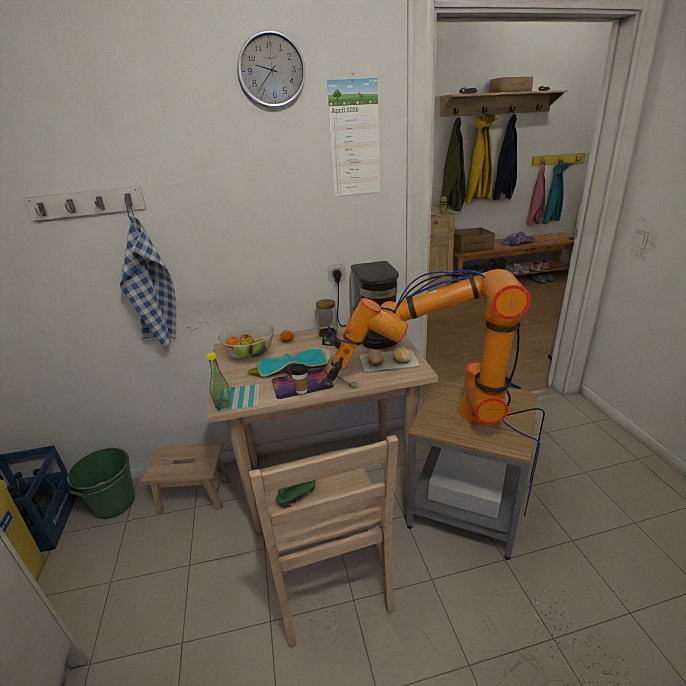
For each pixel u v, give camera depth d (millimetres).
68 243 1744
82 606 1699
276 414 1679
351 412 2463
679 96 1848
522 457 1535
